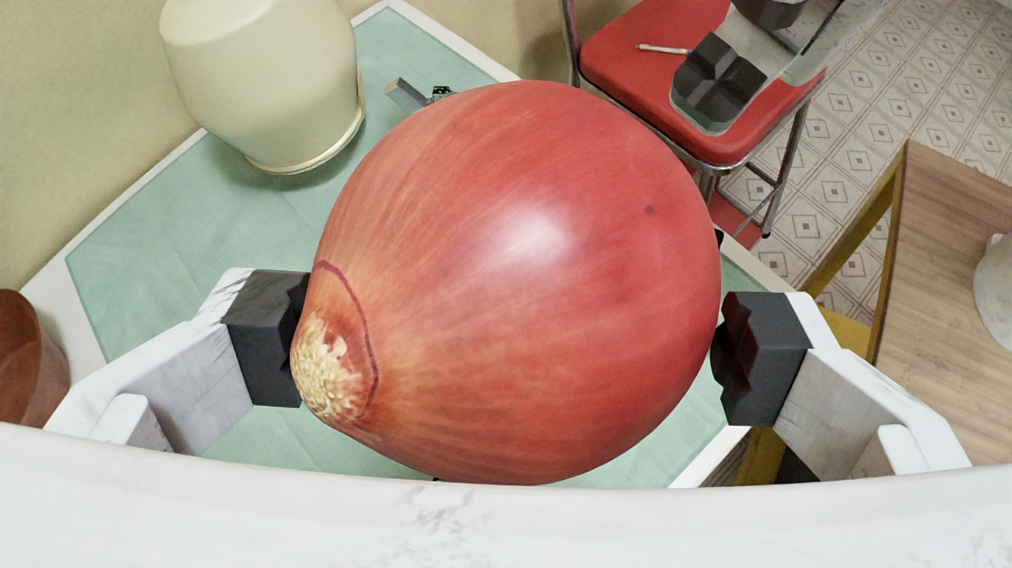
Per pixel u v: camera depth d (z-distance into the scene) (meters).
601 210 0.075
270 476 0.052
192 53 0.390
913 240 0.621
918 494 0.050
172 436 0.079
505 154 0.076
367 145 0.590
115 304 0.544
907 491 0.051
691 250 0.082
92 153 0.574
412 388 0.072
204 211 0.580
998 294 0.540
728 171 0.803
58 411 0.065
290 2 0.400
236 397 0.089
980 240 0.610
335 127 0.510
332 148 0.531
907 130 1.474
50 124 0.513
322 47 0.438
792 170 1.451
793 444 0.089
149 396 0.074
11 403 0.505
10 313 0.499
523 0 0.921
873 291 1.284
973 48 1.601
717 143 0.769
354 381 0.071
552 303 0.072
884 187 0.753
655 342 0.078
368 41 0.661
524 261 0.072
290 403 0.093
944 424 0.067
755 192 1.434
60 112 0.514
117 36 0.510
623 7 1.132
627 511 0.051
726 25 0.138
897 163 0.709
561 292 0.072
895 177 0.707
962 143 1.438
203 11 0.393
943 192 0.644
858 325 1.105
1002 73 1.544
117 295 0.548
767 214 1.260
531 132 0.079
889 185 0.744
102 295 0.551
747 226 1.320
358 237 0.078
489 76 0.614
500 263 0.072
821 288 1.049
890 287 0.602
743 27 0.139
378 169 0.083
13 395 0.509
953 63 1.576
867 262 1.318
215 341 0.082
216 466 0.053
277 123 0.450
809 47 0.156
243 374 0.089
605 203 0.076
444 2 0.810
